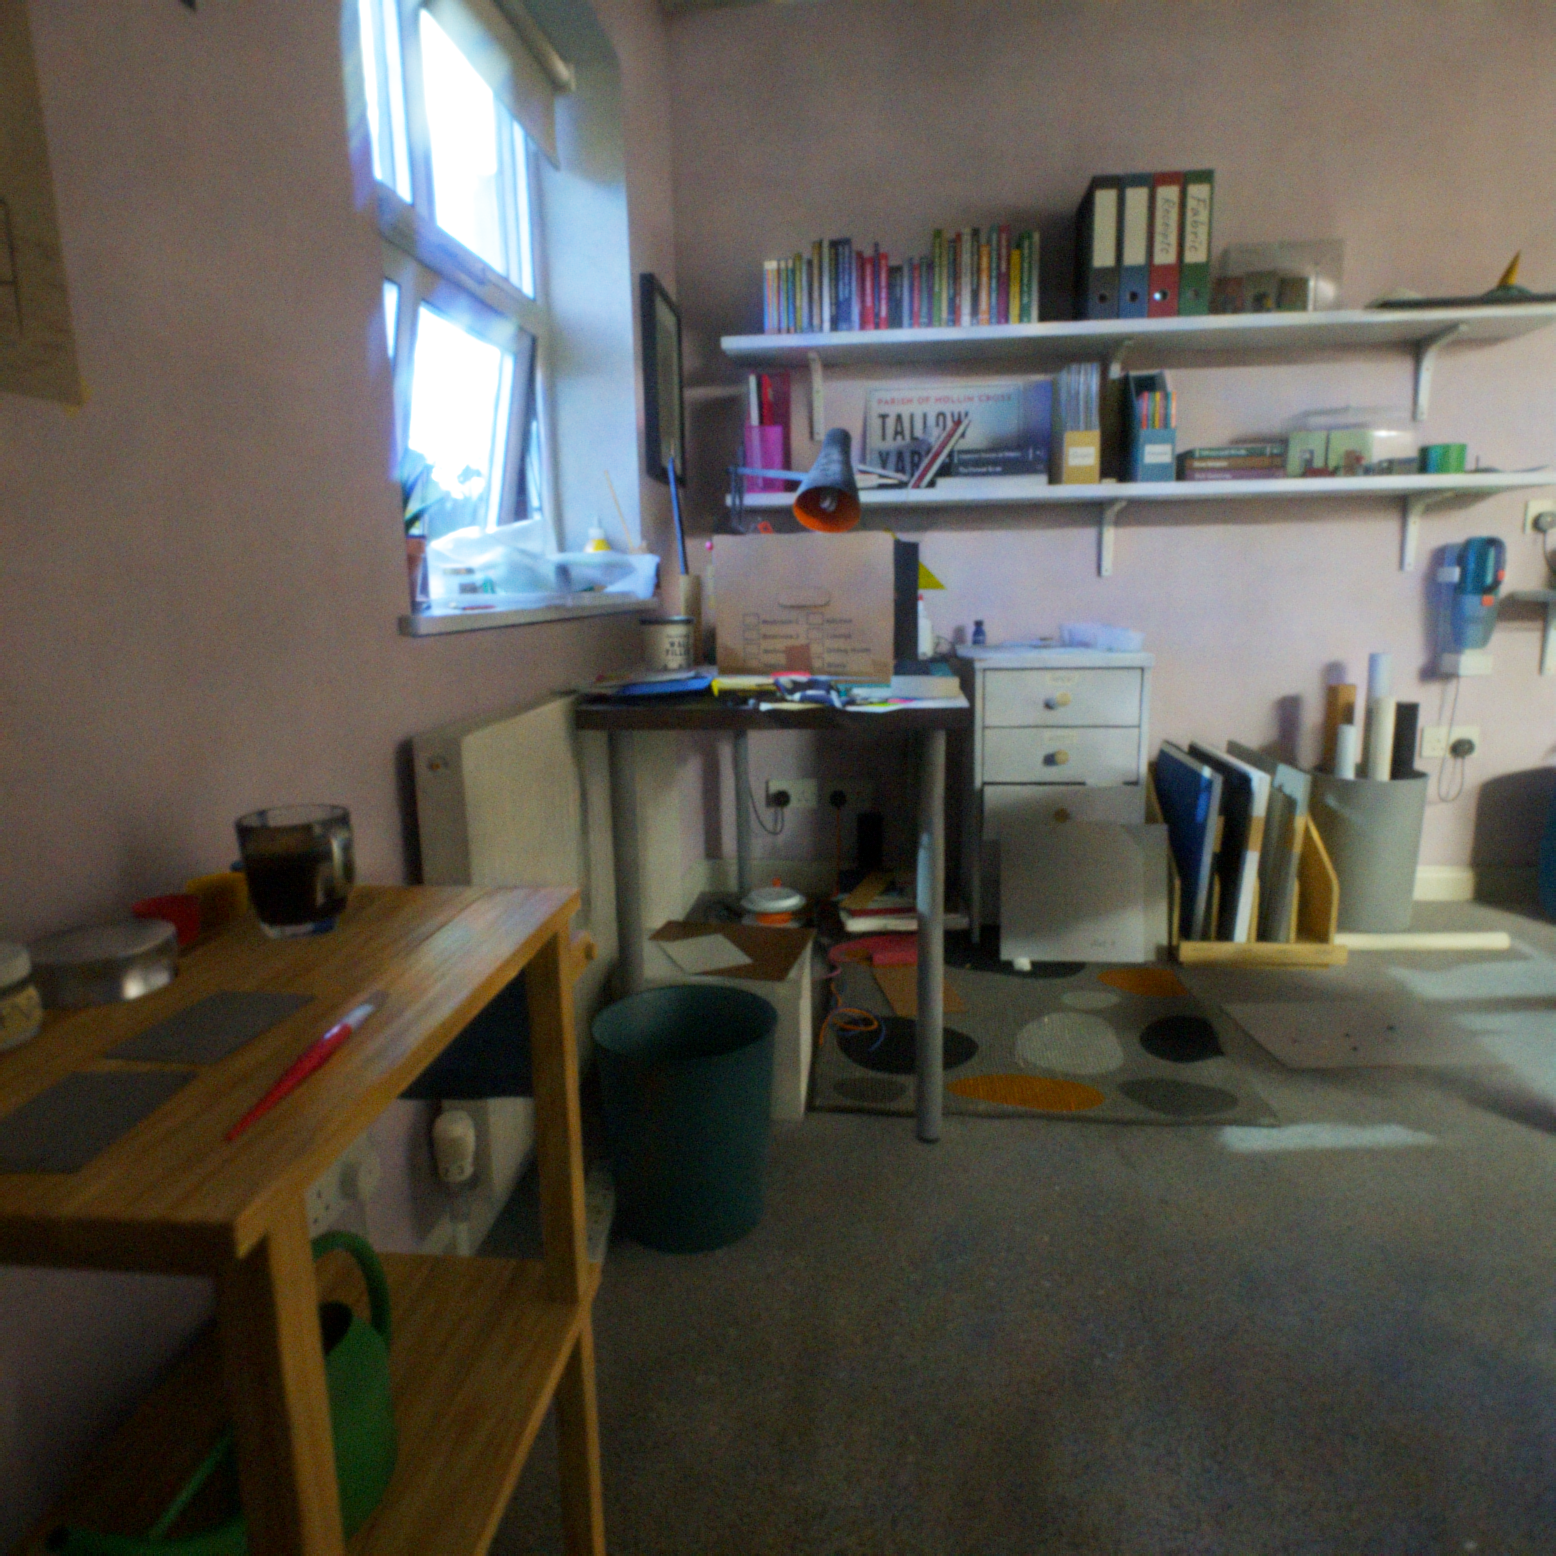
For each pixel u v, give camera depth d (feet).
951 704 5.140
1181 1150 5.512
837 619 6.097
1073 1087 6.166
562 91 7.507
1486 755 9.391
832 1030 6.941
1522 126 8.496
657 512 8.663
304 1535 1.591
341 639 3.714
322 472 3.591
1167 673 9.546
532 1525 3.380
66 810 2.481
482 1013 3.160
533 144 7.111
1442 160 8.597
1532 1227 4.814
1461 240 8.686
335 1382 2.231
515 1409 2.594
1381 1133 5.642
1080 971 7.978
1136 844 8.137
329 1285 3.070
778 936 6.397
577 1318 2.921
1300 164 8.707
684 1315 4.337
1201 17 8.590
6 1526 2.313
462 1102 4.321
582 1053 5.605
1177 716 9.605
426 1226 4.389
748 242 9.254
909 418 9.335
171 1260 1.543
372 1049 1.929
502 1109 4.461
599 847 5.933
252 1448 1.569
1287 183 8.742
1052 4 8.683
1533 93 8.448
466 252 6.356
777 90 9.012
